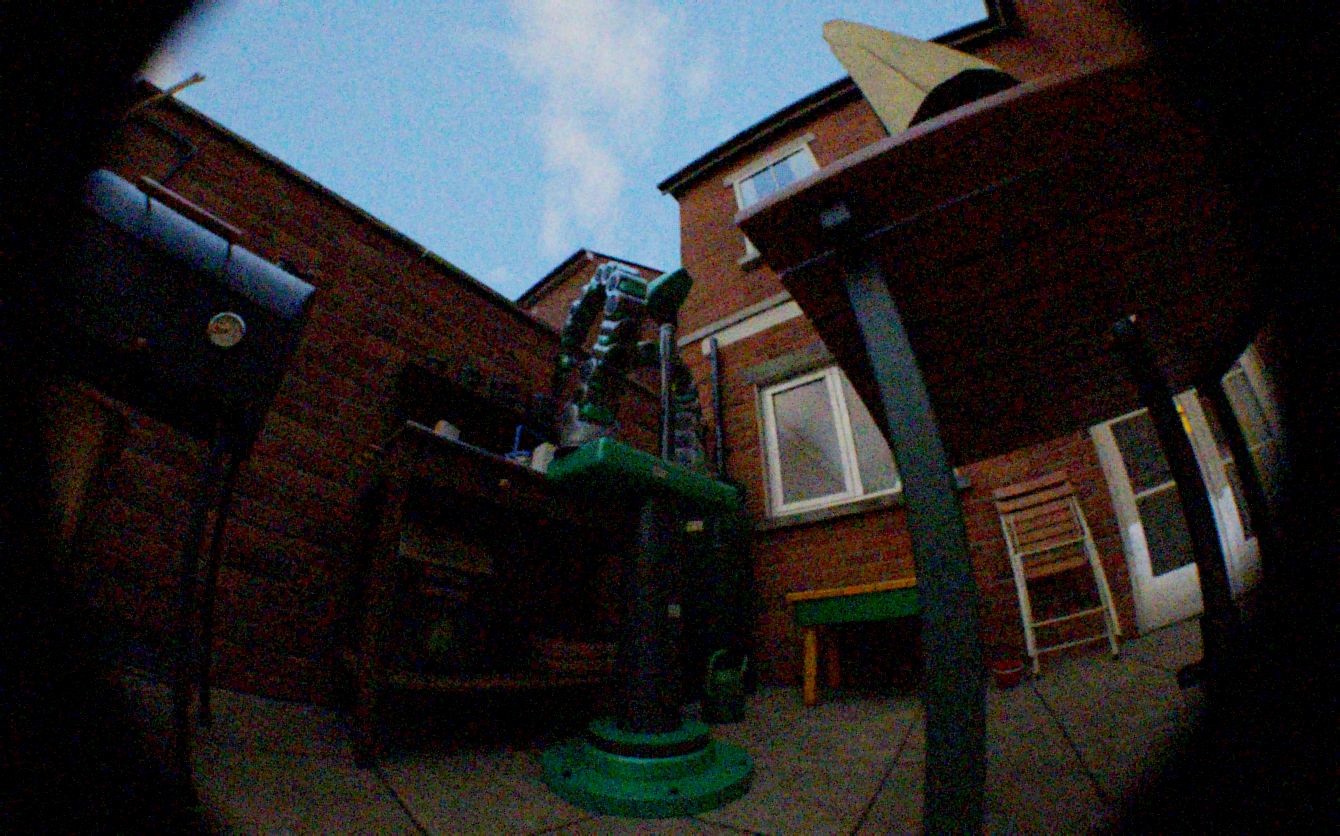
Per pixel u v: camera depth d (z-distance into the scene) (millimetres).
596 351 1184
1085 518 1339
